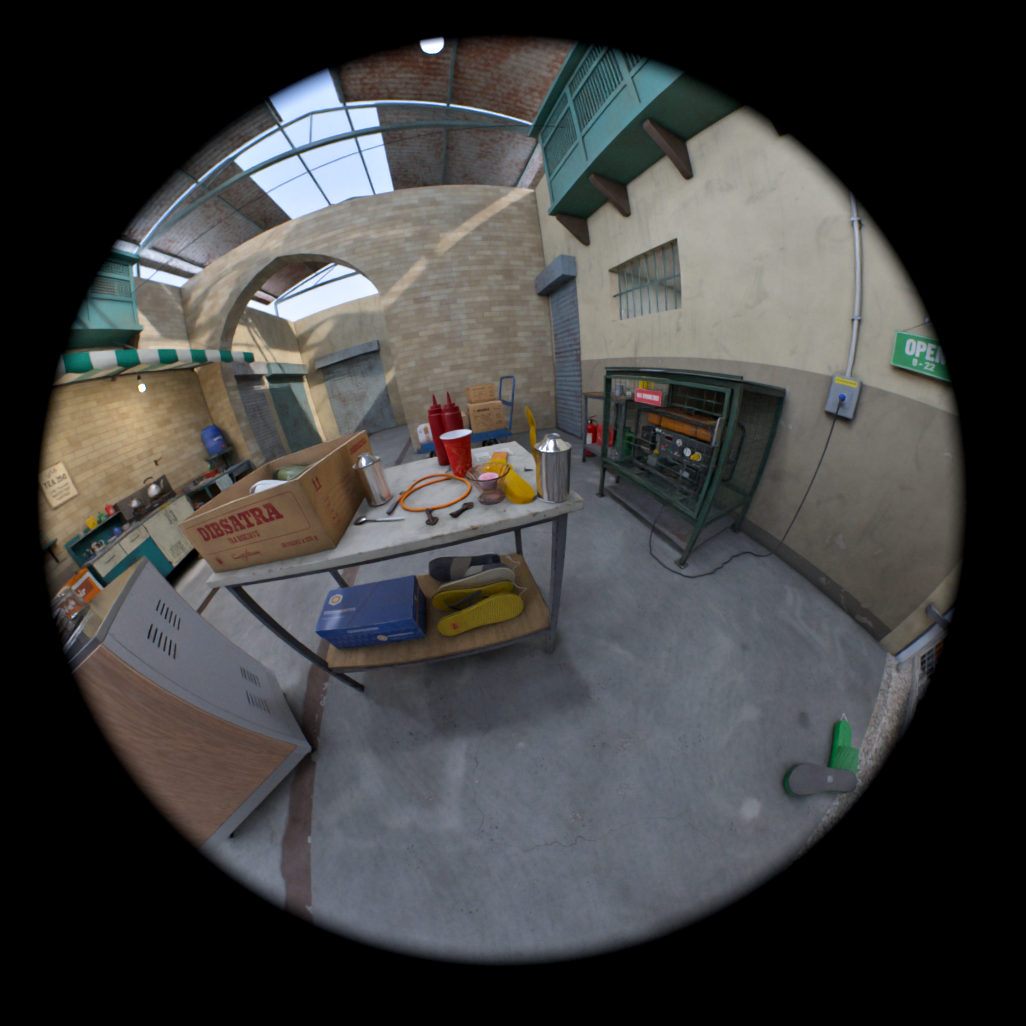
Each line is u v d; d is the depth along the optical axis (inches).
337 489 15.85
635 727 19.55
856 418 12.99
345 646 24.53
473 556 35.09
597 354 90.07
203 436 71.54
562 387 130.26
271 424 144.28
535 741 20.70
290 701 22.46
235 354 62.63
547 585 44.34
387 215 63.02
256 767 8.06
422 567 52.40
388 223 66.04
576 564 48.11
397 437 199.87
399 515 17.24
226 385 77.82
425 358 112.90
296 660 29.63
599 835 9.04
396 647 25.44
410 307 96.07
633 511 61.74
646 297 83.49
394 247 75.15
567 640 33.49
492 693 27.28
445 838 9.96
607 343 81.17
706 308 36.91
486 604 26.89
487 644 25.77
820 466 22.54
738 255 21.33
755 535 41.30
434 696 27.01
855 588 14.39
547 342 123.98
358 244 68.10
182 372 52.17
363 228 63.55
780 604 25.55
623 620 34.57
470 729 22.71
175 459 55.07
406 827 10.57
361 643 24.81
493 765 18.32
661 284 80.11
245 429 97.79
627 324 66.66
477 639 26.30
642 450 81.89
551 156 34.10
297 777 12.39
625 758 16.45
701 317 39.61
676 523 49.51
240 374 96.34
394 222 66.63
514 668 30.51
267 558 12.64
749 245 17.58
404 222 68.13
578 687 26.43
